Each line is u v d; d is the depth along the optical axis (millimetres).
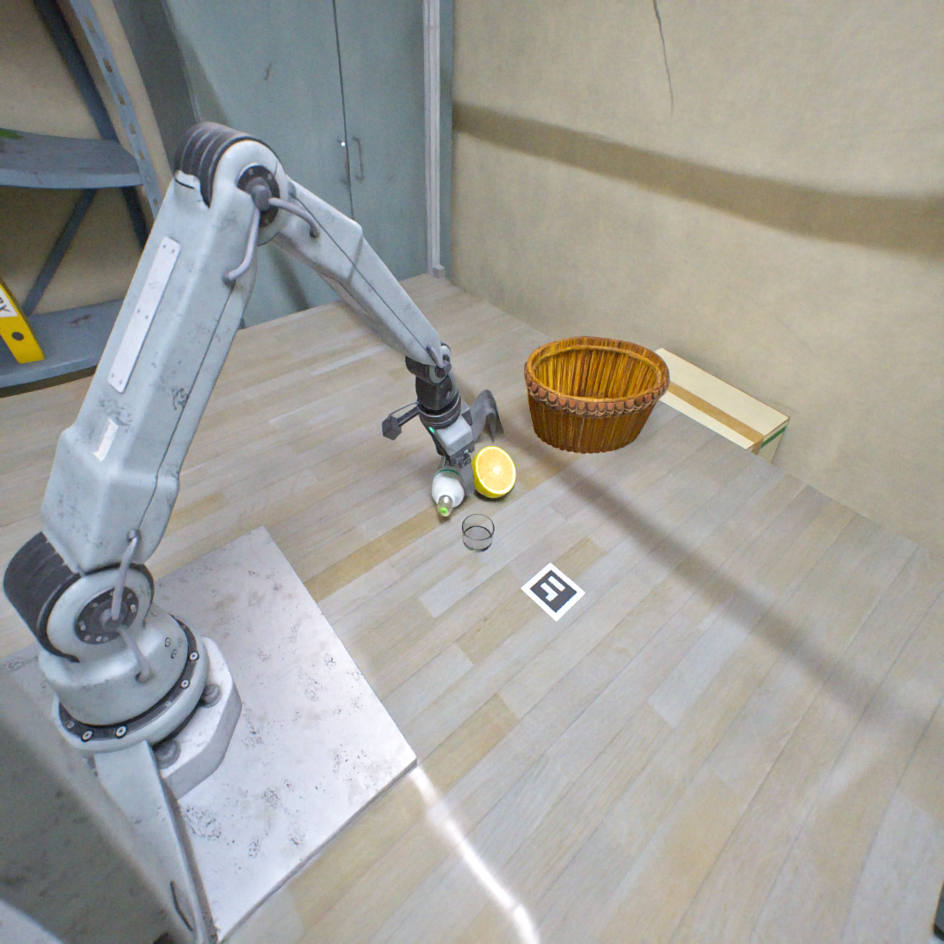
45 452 989
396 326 636
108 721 514
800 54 1171
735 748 647
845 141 1154
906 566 867
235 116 1493
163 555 826
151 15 1427
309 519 892
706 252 1441
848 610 800
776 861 567
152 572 802
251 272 459
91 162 1504
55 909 311
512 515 915
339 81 1632
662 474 1009
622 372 1131
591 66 1518
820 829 592
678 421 1135
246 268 442
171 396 444
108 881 327
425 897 530
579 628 759
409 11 1681
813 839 585
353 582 802
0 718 240
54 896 306
